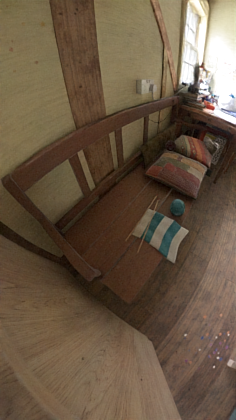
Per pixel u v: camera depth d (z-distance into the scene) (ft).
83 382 0.303
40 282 1.208
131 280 1.625
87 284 2.678
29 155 1.200
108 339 1.024
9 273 0.820
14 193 1.060
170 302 2.335
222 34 2.040
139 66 1.647
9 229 1.291
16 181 1.045
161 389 0.416
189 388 0.854
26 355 0.279
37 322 0.595
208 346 1.476
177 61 2.317
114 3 0.597
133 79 1.754
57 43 0.665
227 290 2.260
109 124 1.728
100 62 1.163
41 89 0.902
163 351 1.593
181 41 1.823
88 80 1.213
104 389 0.303
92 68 1.134
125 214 2.305
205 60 3.341
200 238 3.263
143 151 2.771
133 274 1.678
